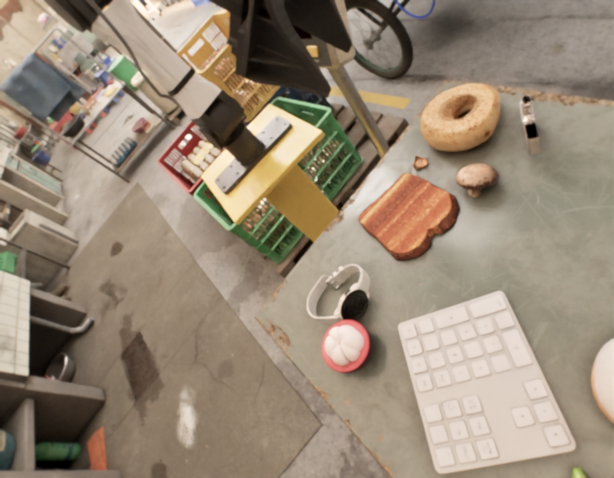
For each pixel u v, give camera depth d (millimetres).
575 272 321
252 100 1552
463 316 351
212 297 1793
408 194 458
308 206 797
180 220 2380
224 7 262
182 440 1443
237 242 1912
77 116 2998
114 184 3532
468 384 319
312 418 1192
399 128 1510
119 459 1586
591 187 349
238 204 655
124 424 1685
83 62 5833
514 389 298
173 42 5463
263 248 1375
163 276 2144
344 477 1046
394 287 419
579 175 362
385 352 385
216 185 735
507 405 295
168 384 1655
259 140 711
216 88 573
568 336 300
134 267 2408
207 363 1585
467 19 1803
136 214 2831
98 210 3419
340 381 397
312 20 327
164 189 2773
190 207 2392
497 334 328
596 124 378
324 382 406
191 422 1465
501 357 314
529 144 368
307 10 320
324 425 1162
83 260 2993
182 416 1509
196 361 1629
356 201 520
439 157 477
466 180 399
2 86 2440
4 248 2868
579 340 294
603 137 367
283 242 1499
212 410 1438
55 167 5731
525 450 273
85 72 5923
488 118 419
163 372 1716
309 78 302
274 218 1411
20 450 1374
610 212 329
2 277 2052
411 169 493
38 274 3121
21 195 3518
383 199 477
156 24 7473
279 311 496
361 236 483
